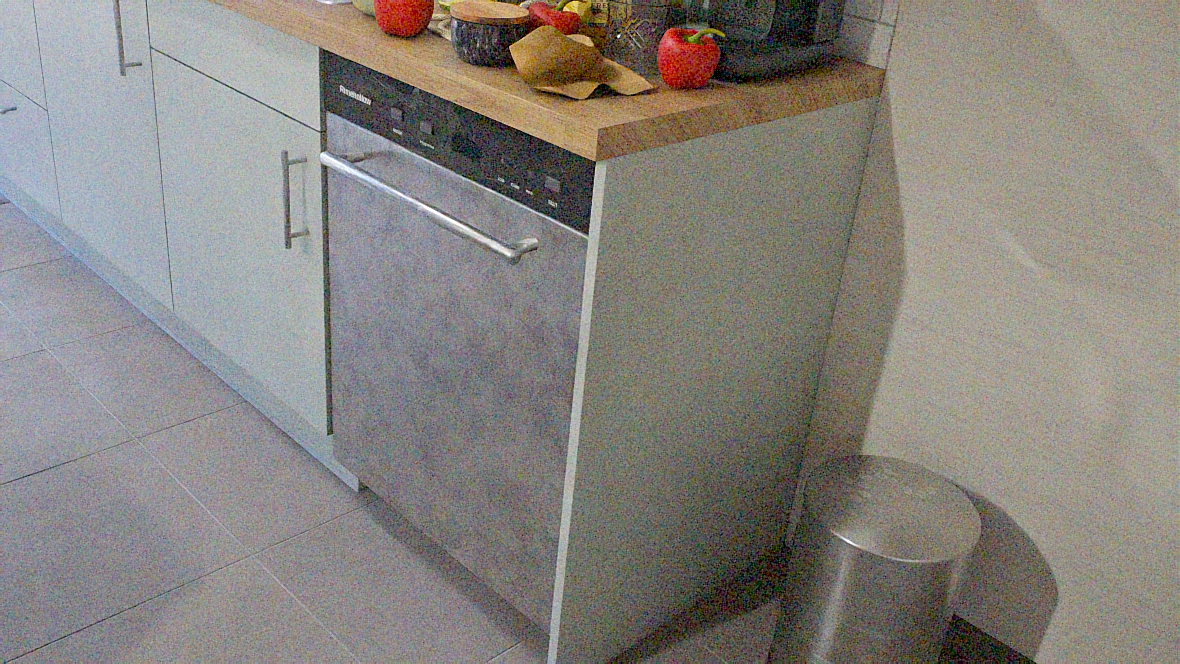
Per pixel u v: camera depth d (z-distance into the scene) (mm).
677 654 1794
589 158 1277
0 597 1763
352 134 1675
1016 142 1547
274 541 1951
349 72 1631
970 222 1630
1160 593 1569
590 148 1272
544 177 1381
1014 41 1510
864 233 1767
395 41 1533
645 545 1701
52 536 1907
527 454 1570
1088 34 1437
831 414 1913
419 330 1686
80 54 2347
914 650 1572
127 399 2312
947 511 1556
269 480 2108
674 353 1549
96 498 2011
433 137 1524
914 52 1621
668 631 1840
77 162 2529
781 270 1670
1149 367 1496
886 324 1783
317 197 1788
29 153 2756
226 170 1996
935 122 1627
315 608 1811
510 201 1446
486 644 1774
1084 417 1583
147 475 2086
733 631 1854
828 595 1566
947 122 1614
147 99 2160
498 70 1443
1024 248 1580
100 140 2393
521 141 1394
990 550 1755
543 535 1596
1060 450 1623
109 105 2306
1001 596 1763
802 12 1577
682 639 1826
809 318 1793
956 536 1523
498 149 1431
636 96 1391
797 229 1656
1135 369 1511
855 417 1878
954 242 1658
